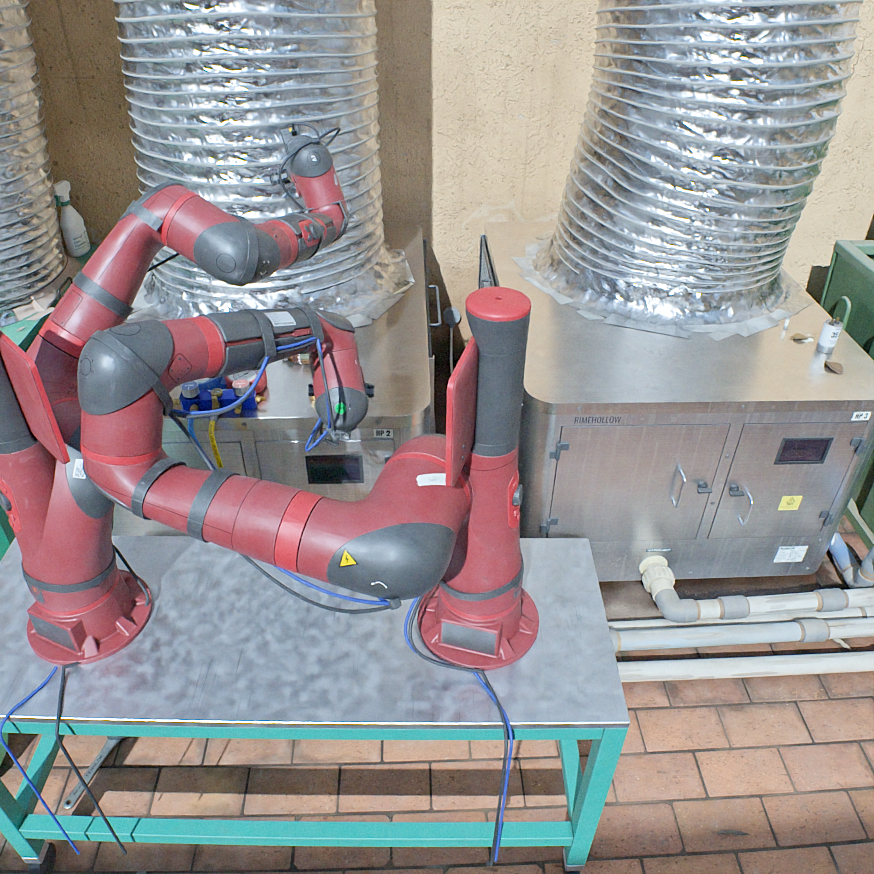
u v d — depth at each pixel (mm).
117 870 1480
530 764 1687
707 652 1943
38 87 2125
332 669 1185
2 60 1907
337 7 1703
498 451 999
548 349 1928
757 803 1611
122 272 1199
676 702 1820
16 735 1719
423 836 1353
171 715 1112
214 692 1147
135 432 941
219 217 1203
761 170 1820
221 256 1188
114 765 1669
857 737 1738
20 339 2137
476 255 2858
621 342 1963
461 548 1111
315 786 1638
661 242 1978
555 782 1652
